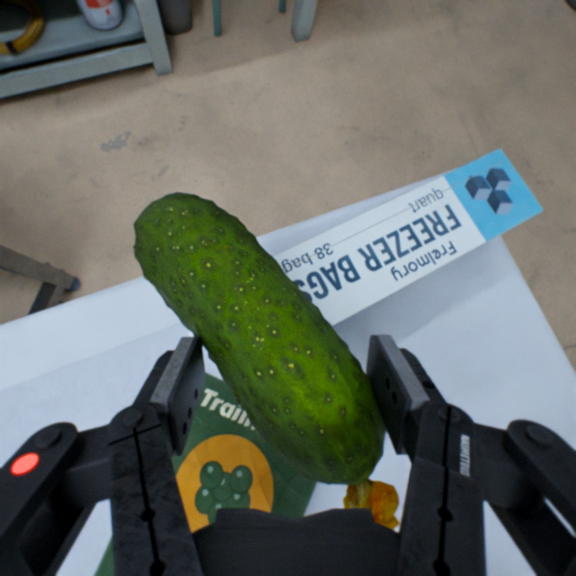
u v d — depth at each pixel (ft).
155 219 0.416
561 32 4.687
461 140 4.117
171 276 0.408
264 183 3.720
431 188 0.869
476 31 4.530
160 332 0.924
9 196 3.395
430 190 0.868
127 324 0.922
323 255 0.798
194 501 0.749
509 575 0.883
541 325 1.049
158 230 0.412
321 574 0.175
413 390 0.306
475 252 1.081
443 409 0.273
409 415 0.302
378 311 1.004
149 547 0.171
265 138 3.844
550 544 0.240
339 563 0.180
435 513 0.185
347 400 0.350
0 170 3.444
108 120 3.691
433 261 0.825
